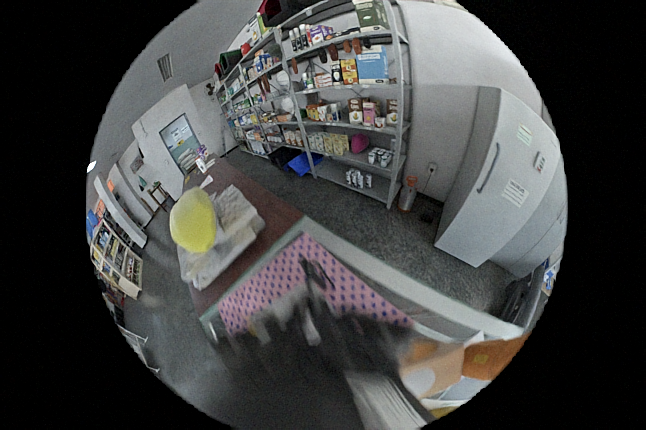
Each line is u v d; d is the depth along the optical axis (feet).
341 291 1.013
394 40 1.401
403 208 4.798
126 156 4.330
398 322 0.209
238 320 0.891
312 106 4.335
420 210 4.790
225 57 3.595
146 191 8.472
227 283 1.158
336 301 0.964
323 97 4.984
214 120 11.312
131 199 6.127
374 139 4.996
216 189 2.528
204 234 0.924
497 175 1.334
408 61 2.228
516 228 1.219
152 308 2.537
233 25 2.113
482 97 1.271
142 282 3.608
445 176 3.873
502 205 1.444
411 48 1.848
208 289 1.107
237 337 0.174
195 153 17.268
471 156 2.276
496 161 1.164
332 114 4.017
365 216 5.105
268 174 8.381
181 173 9.150
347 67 2.572
